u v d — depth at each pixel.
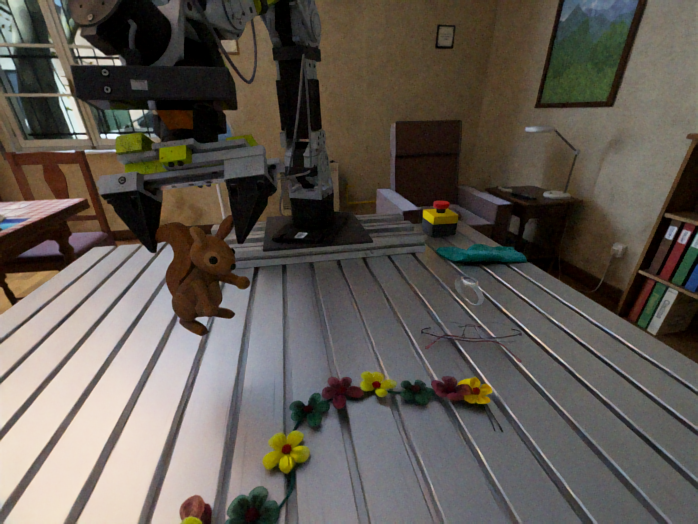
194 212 3.317
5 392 0.372
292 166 0.641
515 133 2.926
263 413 0.343
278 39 0.537
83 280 0.621
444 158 2.511
